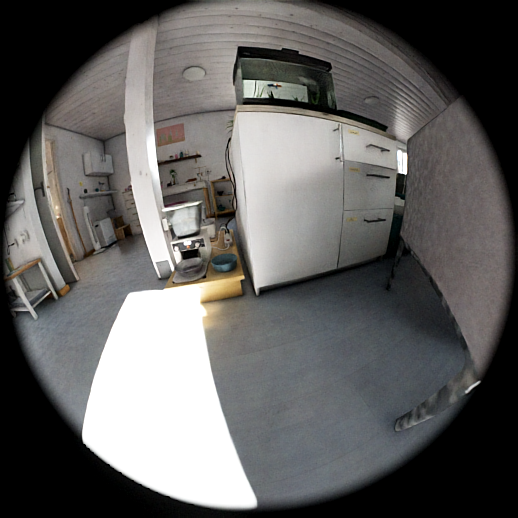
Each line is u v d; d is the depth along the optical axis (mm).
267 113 447
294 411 280
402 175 2780
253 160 509
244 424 257
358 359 381
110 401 237
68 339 393
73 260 1521
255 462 166
